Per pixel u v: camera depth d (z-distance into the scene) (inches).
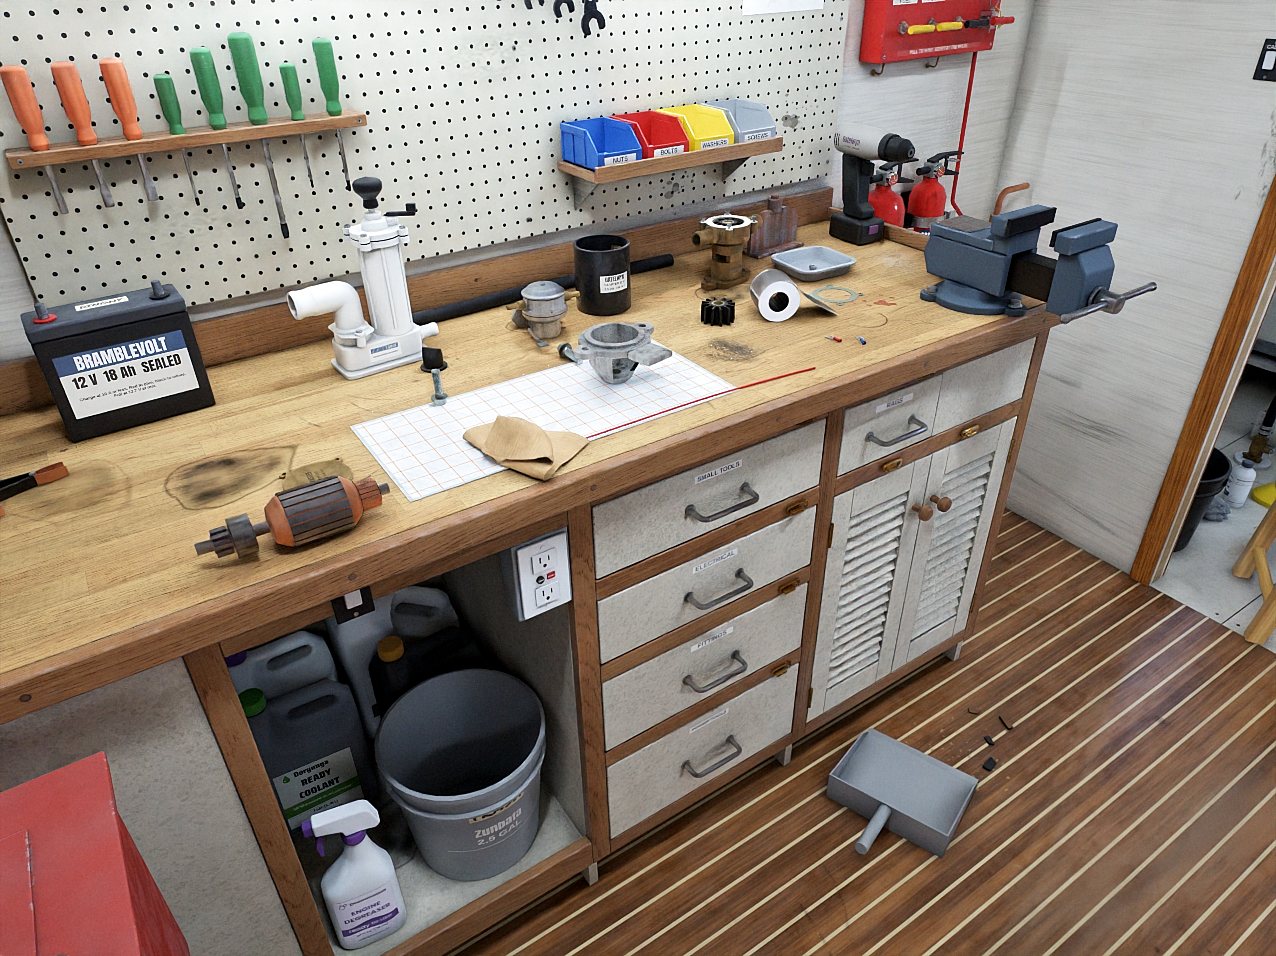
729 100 63.89
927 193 77.94
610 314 57.85
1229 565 90.27
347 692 58.03
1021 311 56.38
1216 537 94.38
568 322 57.08
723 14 60.90
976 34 73.68
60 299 46.16
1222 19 67.65
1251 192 69.63
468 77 52.99
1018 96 83.37
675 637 52.81
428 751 59.96
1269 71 66.07
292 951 46.25
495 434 40.98
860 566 61.93
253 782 39.73
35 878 24.01
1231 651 79.71
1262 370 128.78
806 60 66.67
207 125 46.44
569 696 52.00
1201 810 65.60
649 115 60.71
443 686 58.88
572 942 57.90
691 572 50.92
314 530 35.87
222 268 49.95
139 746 35.79
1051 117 81.32
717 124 61.00
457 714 60.25
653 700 54.40
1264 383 125.20
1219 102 69.55
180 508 39.29
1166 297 77.67
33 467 42.58
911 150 63.72
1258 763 69.14
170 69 44.45
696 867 62.35
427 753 59.94
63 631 32.44
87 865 24.31
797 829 64.83
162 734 36.15
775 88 66.19
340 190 51.70
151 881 29.04
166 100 43.46
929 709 74.48
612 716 52.75
